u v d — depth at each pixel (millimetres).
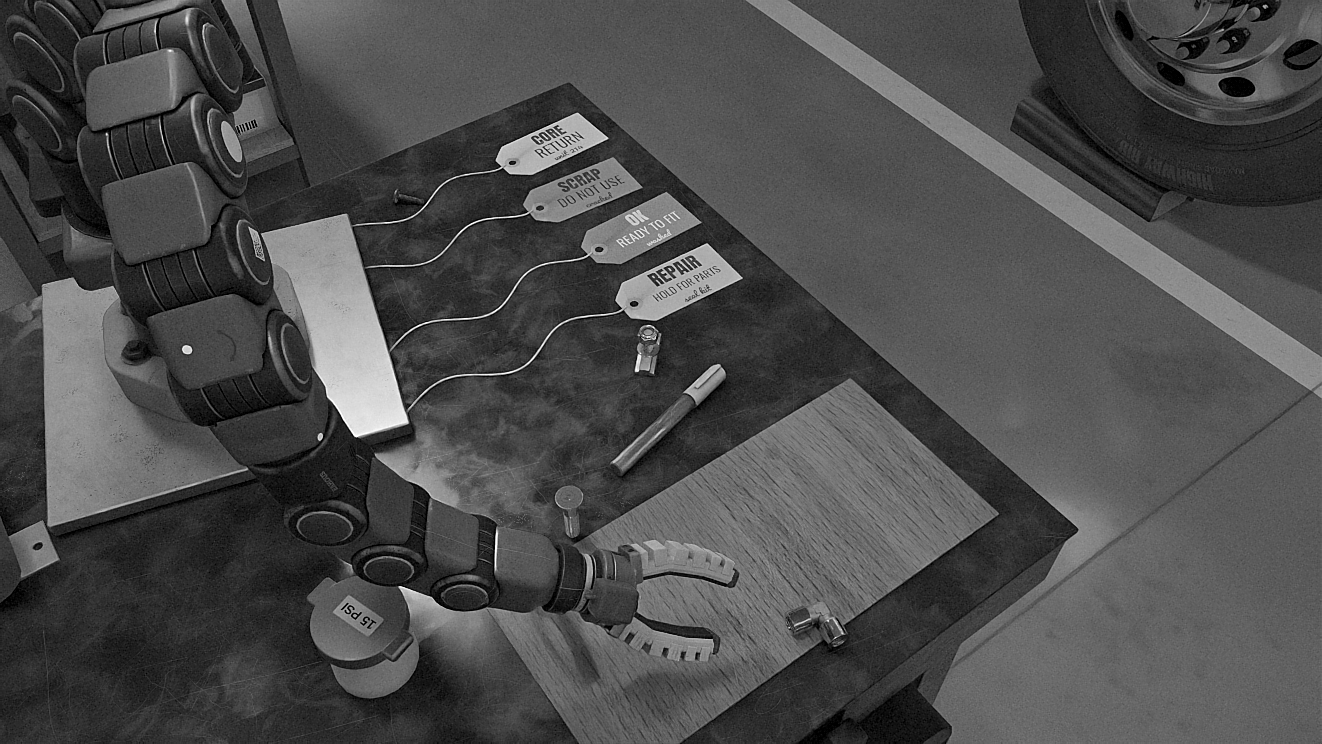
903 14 3197
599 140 1201
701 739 763
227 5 3223
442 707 778
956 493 895
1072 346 2346
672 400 962
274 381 541
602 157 1184
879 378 979
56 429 919
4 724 771
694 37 3120
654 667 795
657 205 1131
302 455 584
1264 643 1896
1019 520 881
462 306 1037
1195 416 2222
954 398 2252
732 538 866
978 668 1864
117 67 534
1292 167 2219
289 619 823
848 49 3080
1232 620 1925
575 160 1180
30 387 971
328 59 3045
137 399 925
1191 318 2400
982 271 2496
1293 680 1853
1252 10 2068
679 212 1124
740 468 911
